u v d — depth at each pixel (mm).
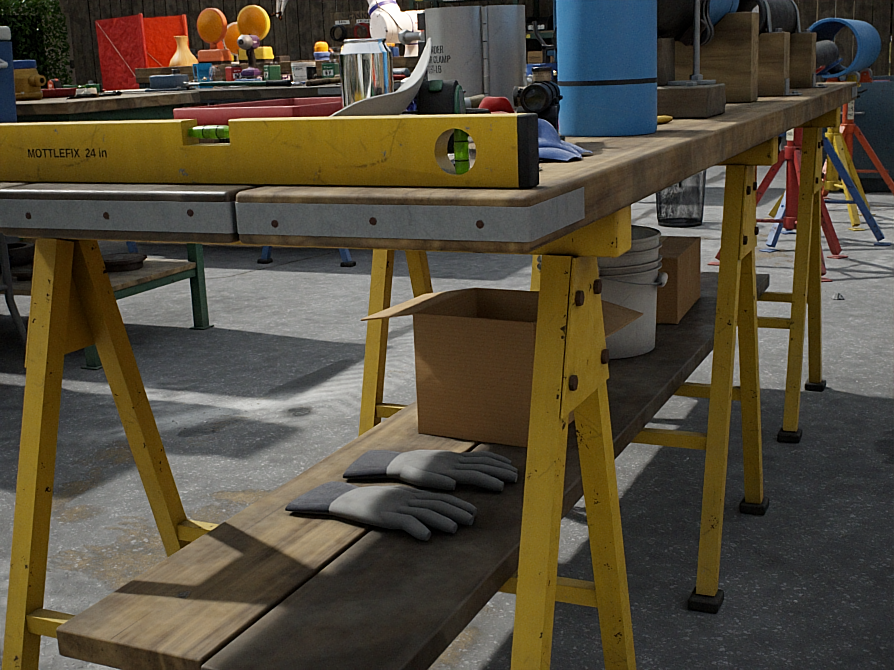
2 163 1142
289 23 11583
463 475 1643
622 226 1137
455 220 891
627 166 1097
